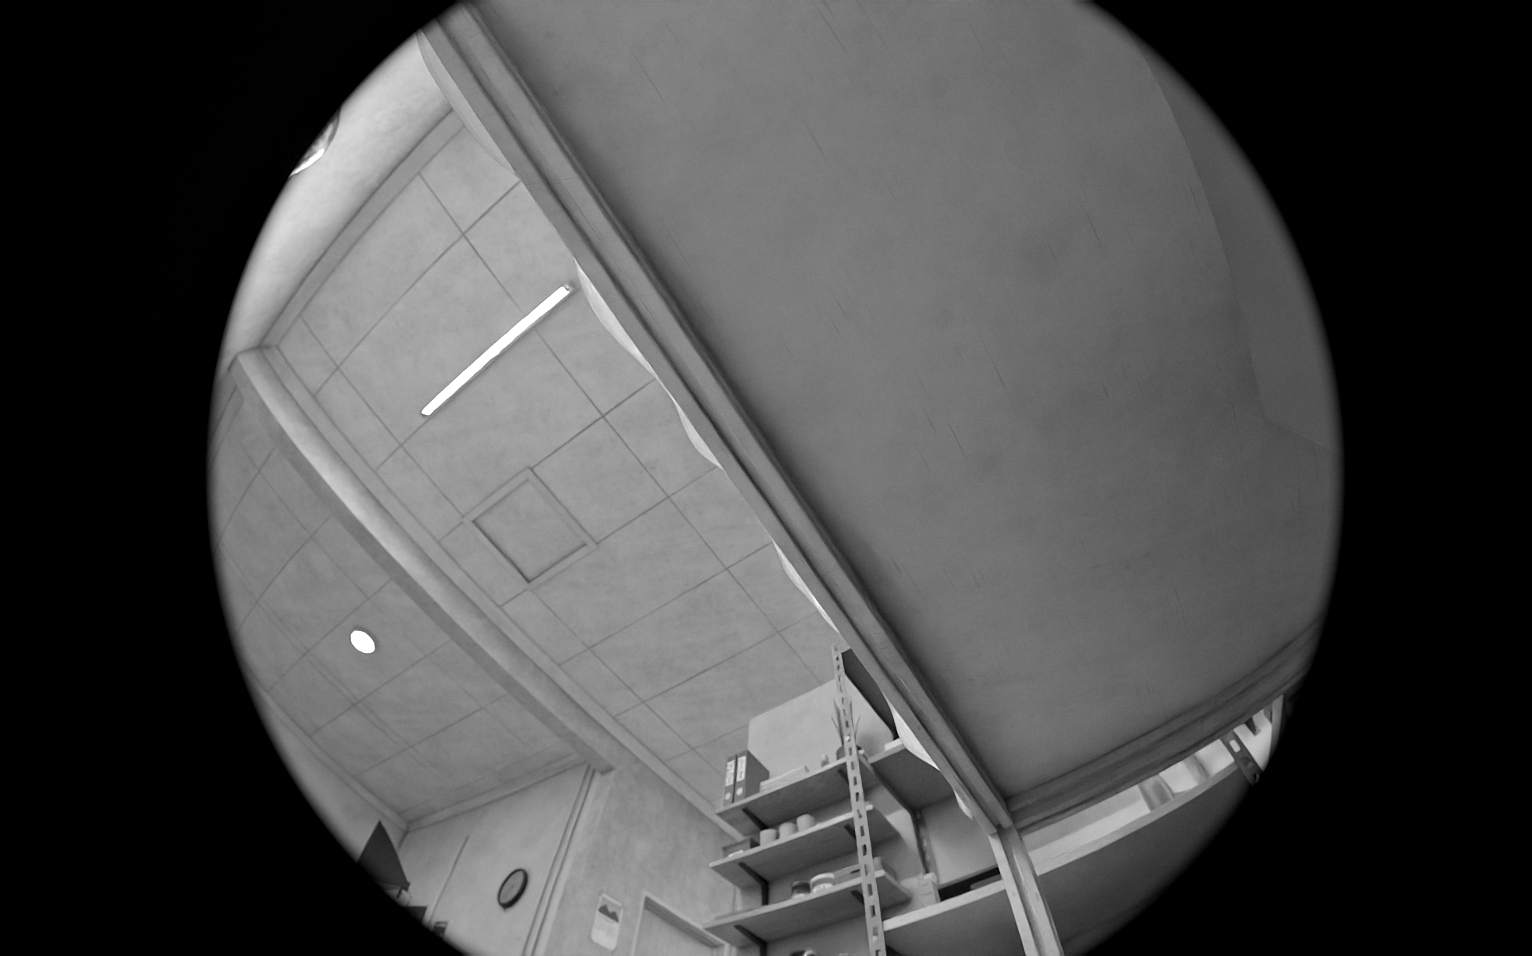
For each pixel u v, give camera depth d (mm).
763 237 423
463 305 2533
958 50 364
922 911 947
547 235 2408
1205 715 622
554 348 2622
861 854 1133
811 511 506
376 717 3745
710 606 3234
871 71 372
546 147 359
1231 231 182
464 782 4012
